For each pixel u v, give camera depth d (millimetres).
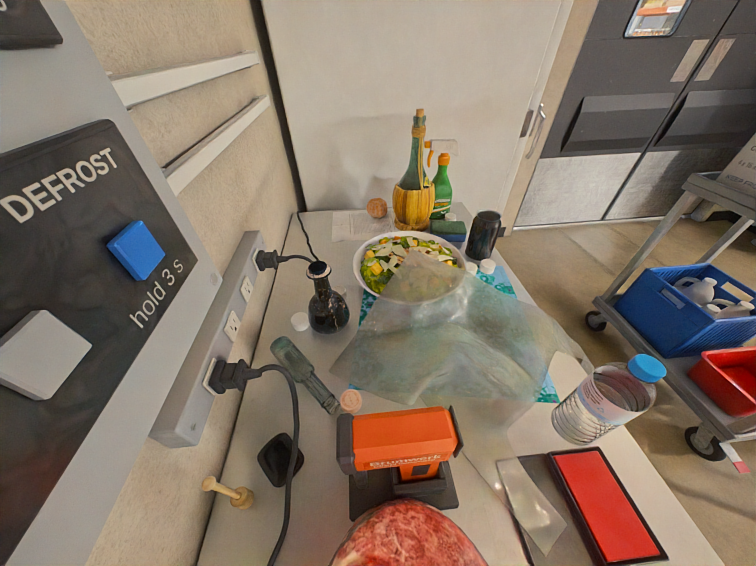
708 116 1869
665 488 339
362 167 918
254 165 590
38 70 115
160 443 269
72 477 115
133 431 146
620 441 379
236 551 307
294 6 645
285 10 648
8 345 87
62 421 105
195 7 402
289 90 754
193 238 213
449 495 330
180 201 330
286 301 595
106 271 129
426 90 785
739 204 910
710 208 2353
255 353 499
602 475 339
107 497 129
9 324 92
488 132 880
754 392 1109
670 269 1289
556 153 1975
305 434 395
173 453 285
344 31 683
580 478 338
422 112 610
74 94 129
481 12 683
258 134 633
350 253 720
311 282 639
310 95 767
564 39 1467
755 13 1533
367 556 240
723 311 1170
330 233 795
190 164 312
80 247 118
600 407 309
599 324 1531
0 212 92
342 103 787
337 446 239
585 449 365
